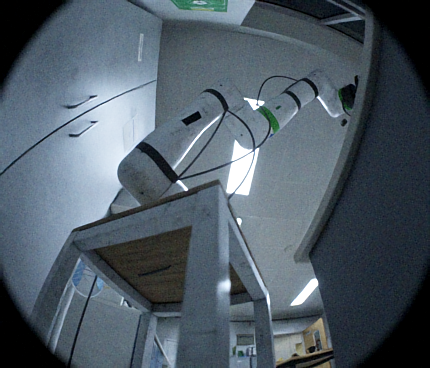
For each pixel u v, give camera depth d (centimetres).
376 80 24.1
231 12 98.2
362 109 27.6
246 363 322.7
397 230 19.7
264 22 136.7
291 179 265.9
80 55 45.2
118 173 52.2
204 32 177.3
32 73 28.2
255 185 272.1
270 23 136.7
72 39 38.0
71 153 54.4
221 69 199.1
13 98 24.7
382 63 21.4
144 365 40.2
